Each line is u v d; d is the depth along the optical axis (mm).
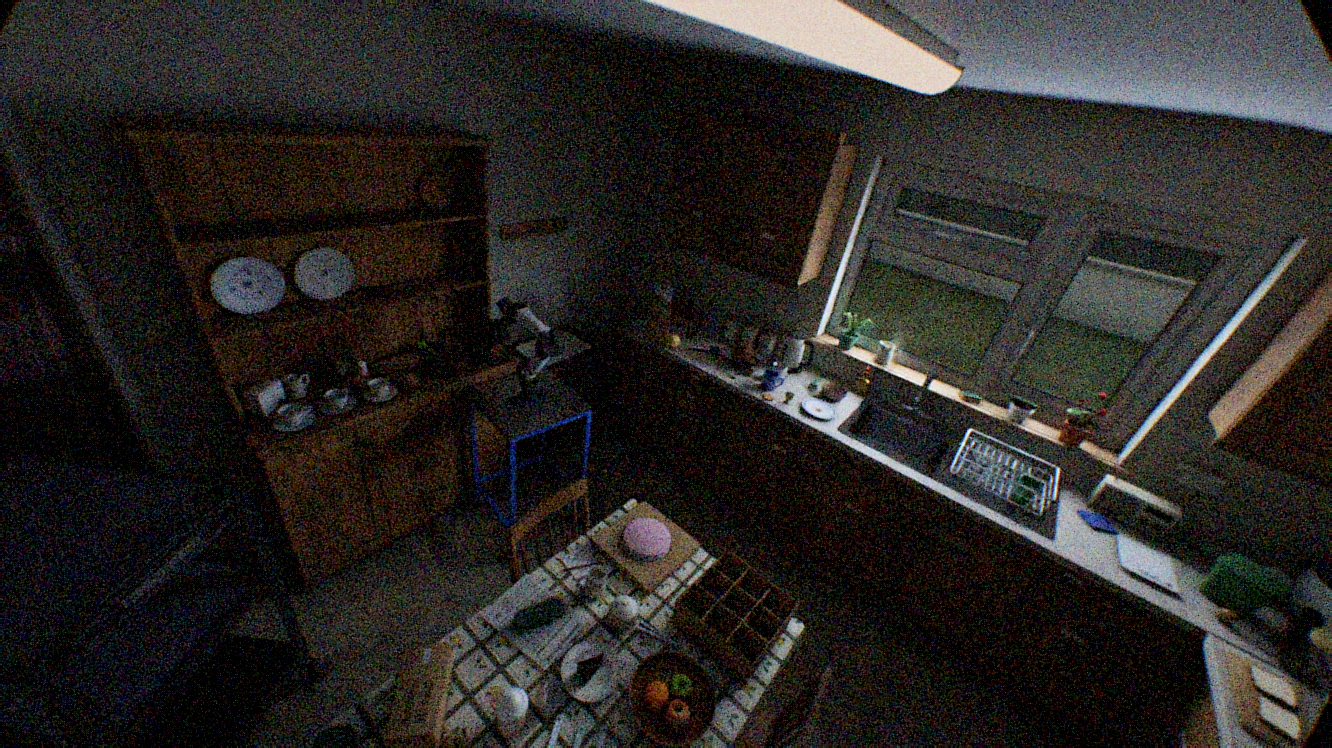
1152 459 2170
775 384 2710
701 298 3447
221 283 1879
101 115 1531
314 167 1960
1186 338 2089
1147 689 1946
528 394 2439
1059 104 2007
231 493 1470
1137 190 1947
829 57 756
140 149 1471
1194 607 1822
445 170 2366
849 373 2928
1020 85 1664
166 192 1679
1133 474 2227
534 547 2714
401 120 2159
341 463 2147
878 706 2241
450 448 2597
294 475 2013
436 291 2406
